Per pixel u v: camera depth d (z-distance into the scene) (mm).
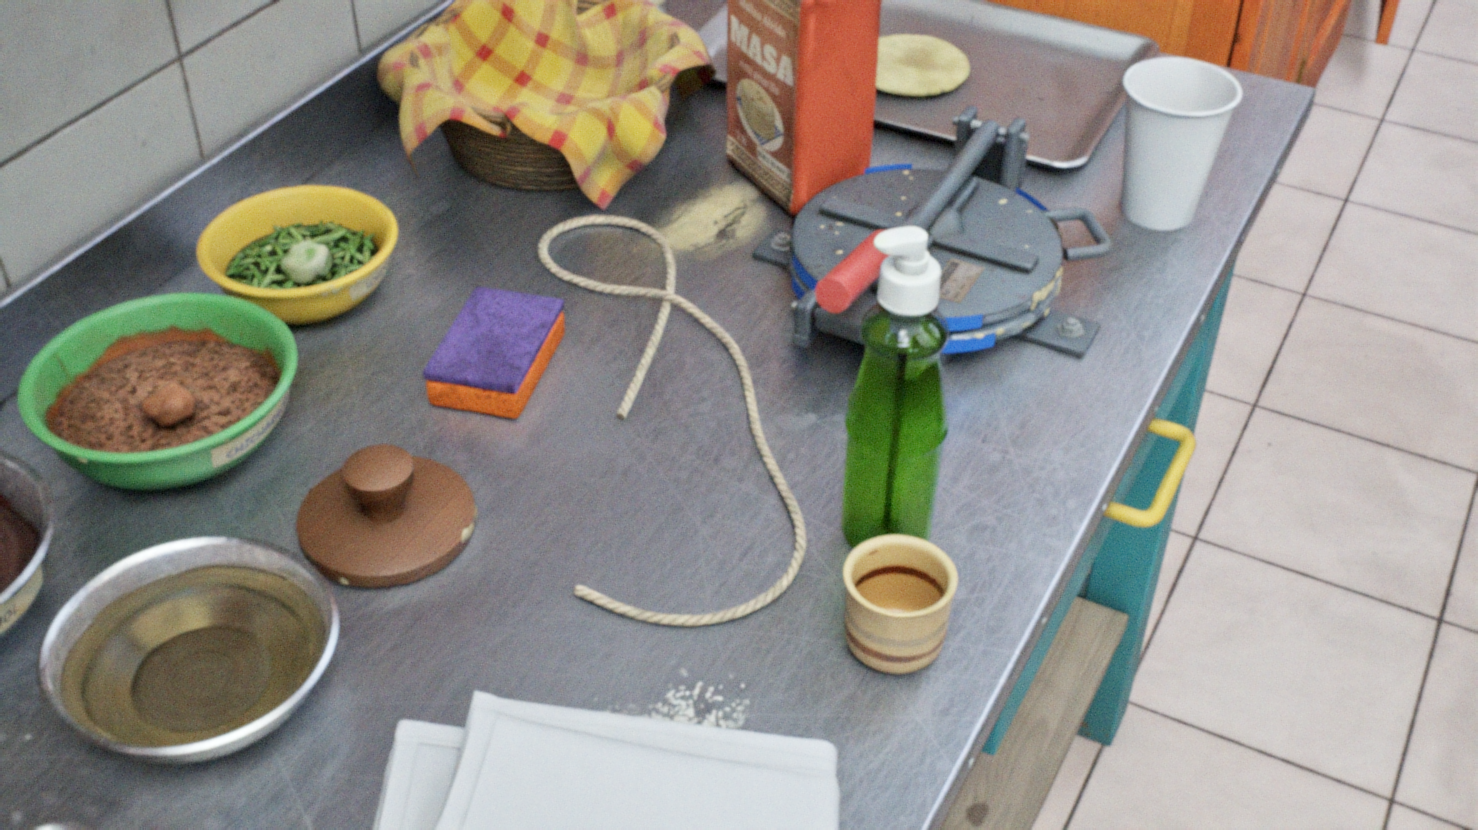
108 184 1218
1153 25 2212
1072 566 1052
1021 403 1157
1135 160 1298
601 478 1093
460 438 1123
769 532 1055
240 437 1044
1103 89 1504
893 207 1256
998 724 1103
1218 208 1353
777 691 953
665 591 1014
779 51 1257
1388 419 2494
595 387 1167
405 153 1410
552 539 1048
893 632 930
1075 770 1982
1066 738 1722
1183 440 1280
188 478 1044
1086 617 1854
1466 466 2413
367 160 1400
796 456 1112
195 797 892
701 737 882
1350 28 3491
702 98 1487
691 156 1409
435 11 1464
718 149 1419
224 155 1274
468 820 803
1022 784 1676
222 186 1283
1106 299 1254
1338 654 2128
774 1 1240
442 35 1394
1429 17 3534
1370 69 3351
